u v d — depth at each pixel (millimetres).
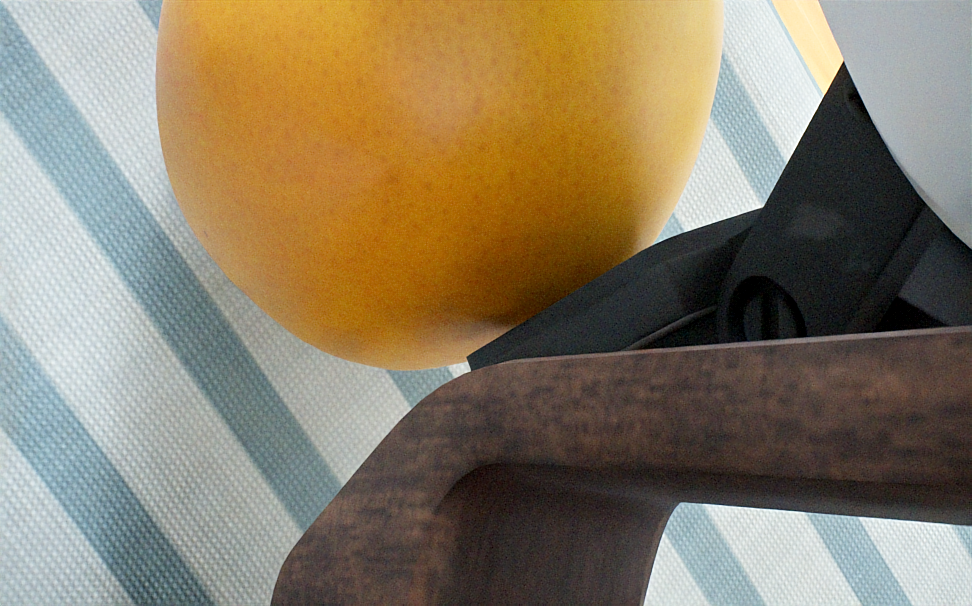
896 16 117
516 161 167
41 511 204
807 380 101
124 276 210
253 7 168
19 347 204
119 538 209
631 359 118
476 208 168
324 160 167
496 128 165
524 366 132
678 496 125
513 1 164
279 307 183
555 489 138
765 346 105
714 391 109
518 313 181
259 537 218
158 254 212
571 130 167
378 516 146
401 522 142
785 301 143
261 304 186
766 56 262
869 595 267
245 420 217
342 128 165
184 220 214
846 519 266
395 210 168
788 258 140
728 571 254
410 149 165
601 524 144
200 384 214
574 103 167
